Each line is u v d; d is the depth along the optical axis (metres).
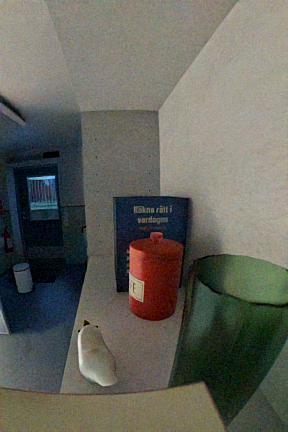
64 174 3.227
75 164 3.179
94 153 0.616
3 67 0.860
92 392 0.203
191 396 0.053
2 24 0.530
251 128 0.191
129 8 0.170
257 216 0.205
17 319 2.071
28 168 3.537
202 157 0.335
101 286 0.487
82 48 0.263
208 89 0.265
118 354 0.266
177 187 0.485
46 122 1.956
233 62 0.184
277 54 0.114
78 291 2.746
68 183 3.273
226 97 0.224
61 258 4.109
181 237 0.417
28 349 1.618
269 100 0.149
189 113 0.357
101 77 0.370
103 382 0.168
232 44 0.171
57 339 1.775
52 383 1.266
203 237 0.360
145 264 0.315
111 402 0.054
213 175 0.304
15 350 1.590
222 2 0.134
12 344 1.665
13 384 1.219
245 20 0.131
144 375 0.225
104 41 0.246
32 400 0.054
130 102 0.512
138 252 0.319
